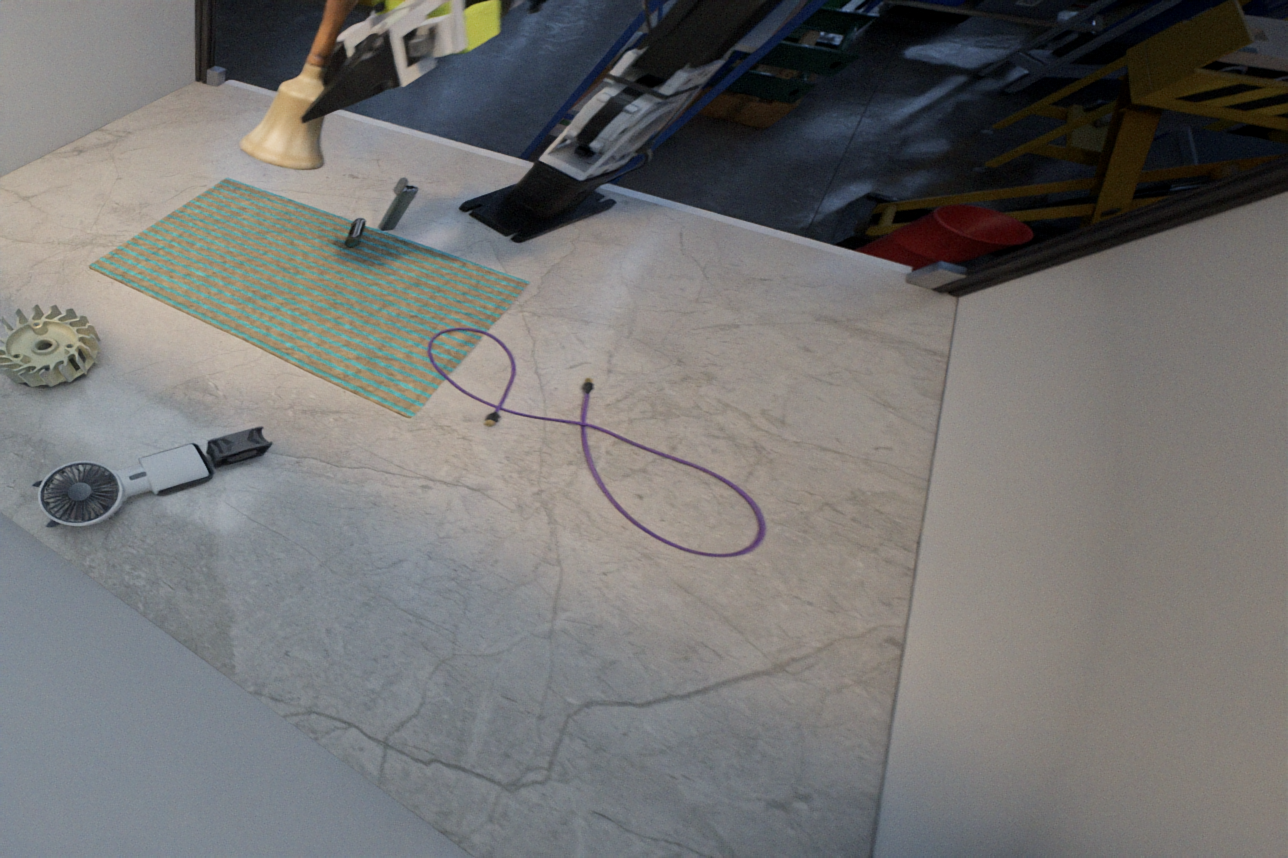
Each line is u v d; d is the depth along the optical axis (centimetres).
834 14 212.1
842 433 42.5
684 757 30.1
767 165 200.1
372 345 48.5
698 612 34.7
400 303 51.7
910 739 29.7
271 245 57.3
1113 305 39.1
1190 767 22.2
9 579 24.1
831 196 187.8
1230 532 26.3
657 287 52.9
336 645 33.9
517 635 34.1
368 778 29.8
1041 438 36.1
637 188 192.7
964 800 26.4
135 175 66.4
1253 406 29.1
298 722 31.5
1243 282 33.8
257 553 37.6
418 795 29.3
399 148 69.1
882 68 245.6
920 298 51.3
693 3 37.3
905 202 169.7
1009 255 47.6
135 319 51.5
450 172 65.6
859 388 45.1
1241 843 20.1
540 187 55.8
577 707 31.7
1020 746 26.3
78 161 68.6
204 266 55.4
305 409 44.8
